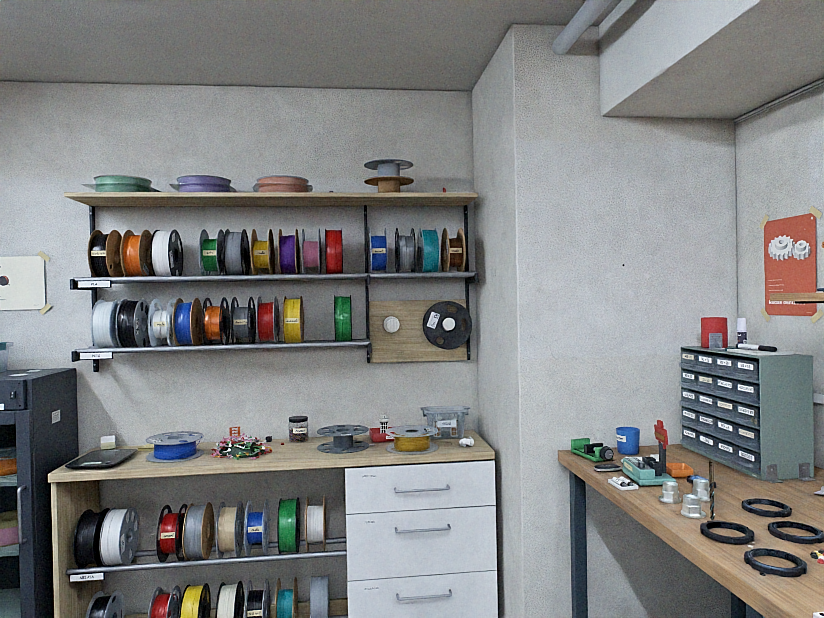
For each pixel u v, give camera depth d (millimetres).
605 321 1986
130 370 2411
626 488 1536
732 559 1124
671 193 2010
